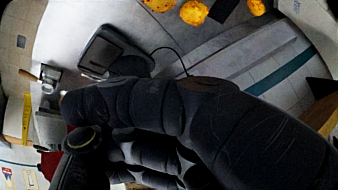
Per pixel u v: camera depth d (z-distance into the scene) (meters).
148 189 0.498
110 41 0.300
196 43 0.482
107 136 0.060
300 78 0.234
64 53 0.281
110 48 0.322
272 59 0.318
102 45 0.298
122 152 0.059
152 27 0.351
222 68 0.388
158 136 0.059
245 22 0.382
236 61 0.361
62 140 0.725
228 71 0.374
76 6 0.171
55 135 0.582
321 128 0.065
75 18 0.202
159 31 0.376
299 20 0.149
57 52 0.258
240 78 0.393
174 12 0.315
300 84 0.234
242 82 0.386
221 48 0.441
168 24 0.357
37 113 0.327
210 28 0.412
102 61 0.354
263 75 0.339
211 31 0.430
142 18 0.306
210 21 0.377
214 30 0.426
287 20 0.247
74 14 0.189
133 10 0.268
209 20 0.371
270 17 0.301
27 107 0.906
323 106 0.097
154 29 0.361
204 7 0.262
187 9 0.266
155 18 0.321
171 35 0.408
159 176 0.067
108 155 0.056
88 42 0.274
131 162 0.063
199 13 0.264
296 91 0.246
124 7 0.248
